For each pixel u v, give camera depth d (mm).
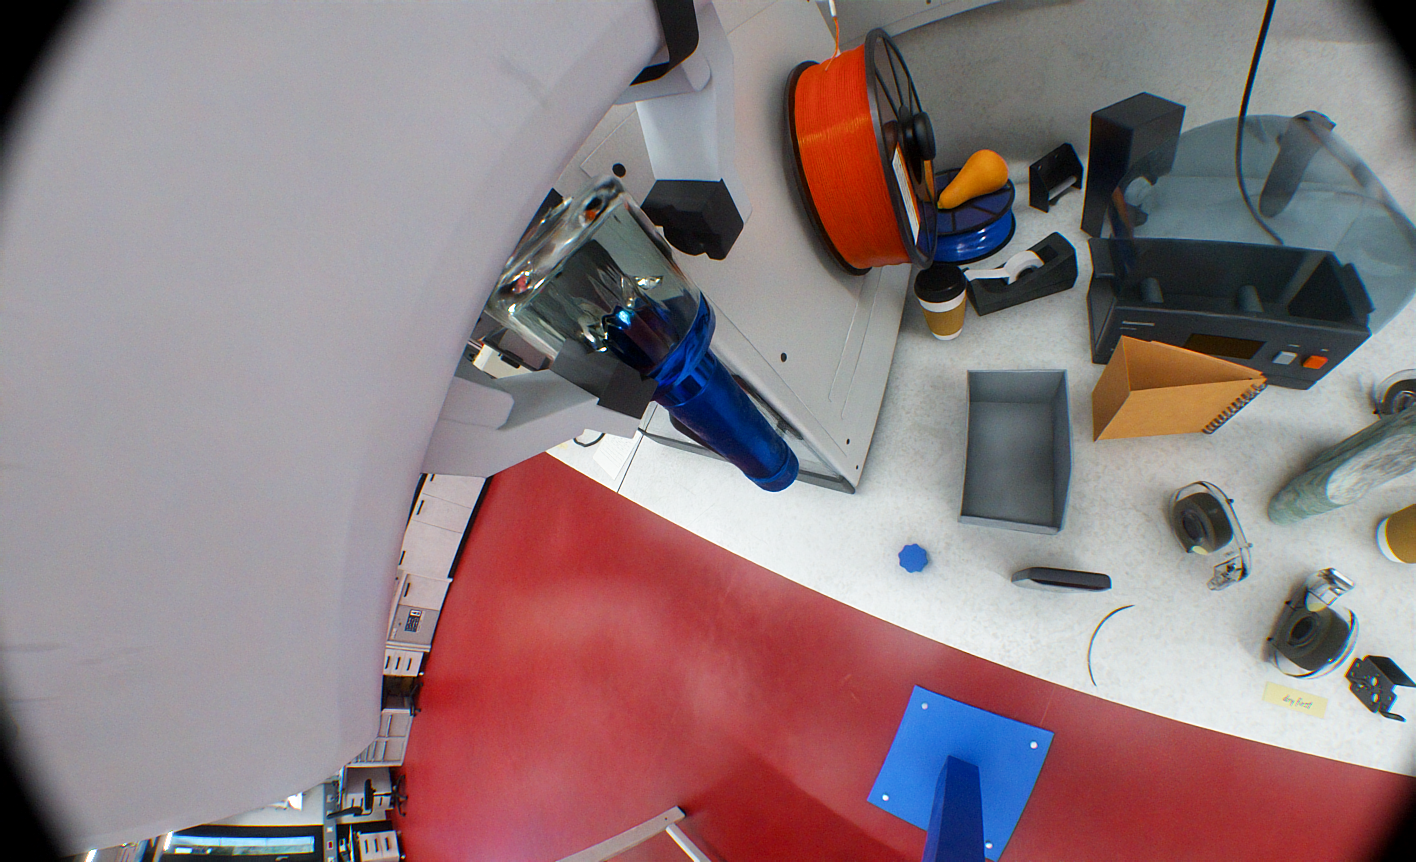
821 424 306
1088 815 417
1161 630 169
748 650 1278
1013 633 256
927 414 406
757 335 218
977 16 238
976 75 312
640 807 1172
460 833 1782
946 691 825
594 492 2428
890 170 167
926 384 422
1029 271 341
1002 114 344
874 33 141
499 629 2556
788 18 188
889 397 449
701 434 125
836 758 904
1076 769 502
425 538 3515
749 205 69
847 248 244
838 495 439
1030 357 344
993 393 339
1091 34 178
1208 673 126
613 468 782
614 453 805
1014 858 462
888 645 995
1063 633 227
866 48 138
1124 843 316
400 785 2948
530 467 3417
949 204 413
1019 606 263
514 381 59
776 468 159
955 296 344
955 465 361
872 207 198
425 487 3480
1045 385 288
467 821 1795
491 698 2241
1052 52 227
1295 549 101
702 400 107
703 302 87
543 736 1721
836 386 316
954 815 454
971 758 680
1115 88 214
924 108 398
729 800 1007
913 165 233
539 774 1598
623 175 130
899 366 457
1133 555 210
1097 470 259
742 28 157
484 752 2021
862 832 729
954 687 817
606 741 1450
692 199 60
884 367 428
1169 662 154
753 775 1016
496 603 2765
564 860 660
